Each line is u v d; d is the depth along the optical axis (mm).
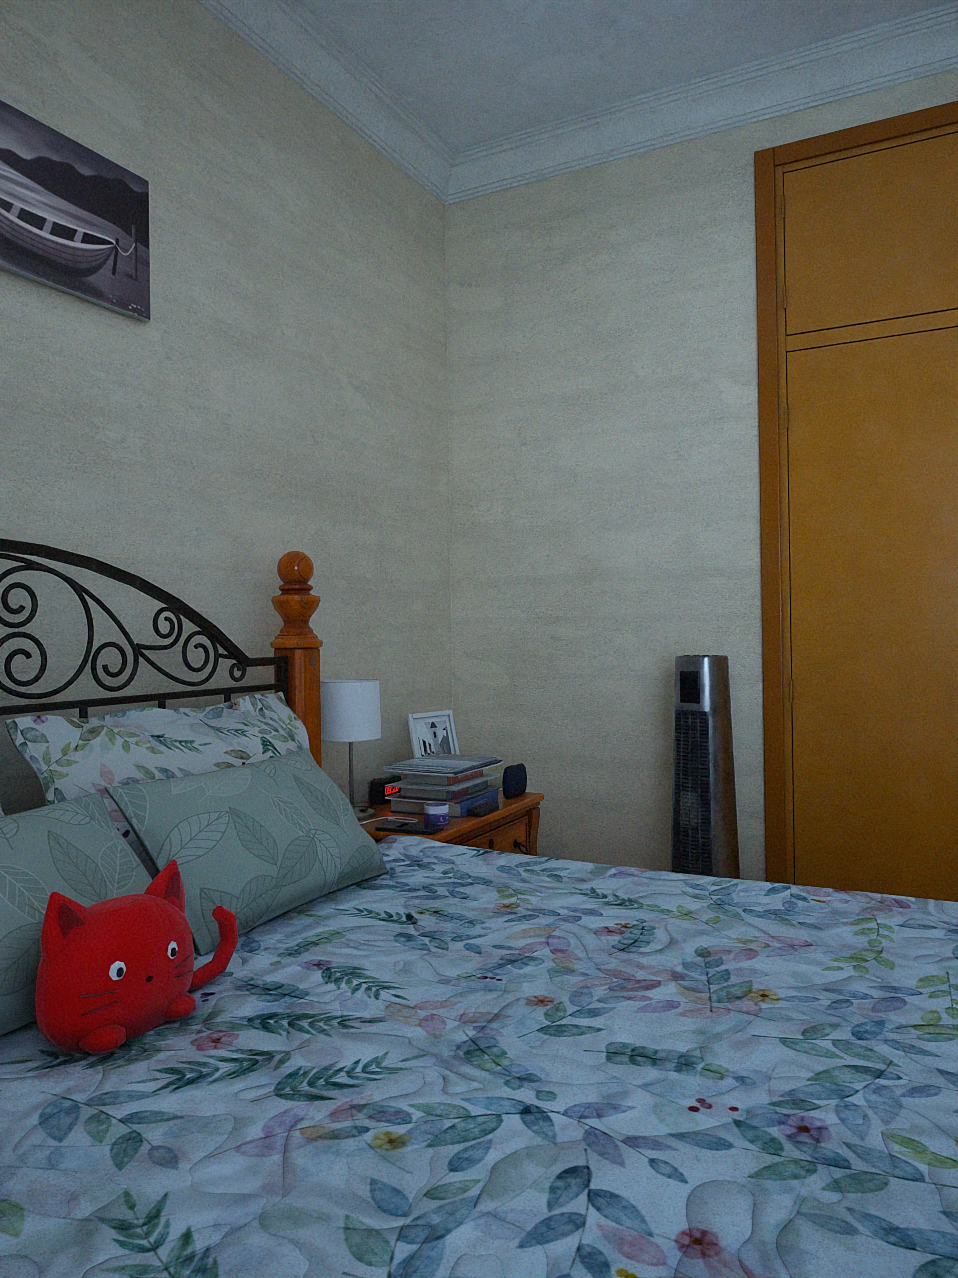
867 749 2502
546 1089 912
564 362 2920
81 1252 679
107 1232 702
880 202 2477
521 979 1205
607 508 2855
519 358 2994
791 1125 839
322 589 2489
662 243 2767
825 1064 956
